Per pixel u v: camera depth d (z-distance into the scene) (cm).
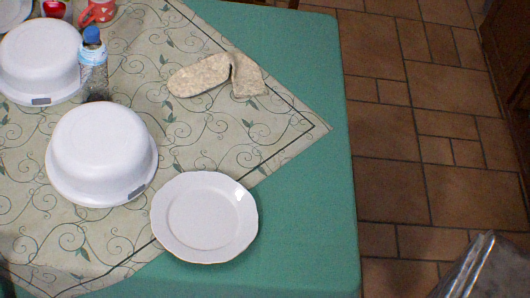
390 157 243.0
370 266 212.8
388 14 296.0
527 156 239.0
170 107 143.4
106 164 121.3
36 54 135.9
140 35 155.9
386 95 262.8
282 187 135.0
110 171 121.1
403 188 234.9
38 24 141.5
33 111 136.8
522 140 243.8
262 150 140.0
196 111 143.8
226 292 122.2
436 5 307.1
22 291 124.1
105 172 120.8
